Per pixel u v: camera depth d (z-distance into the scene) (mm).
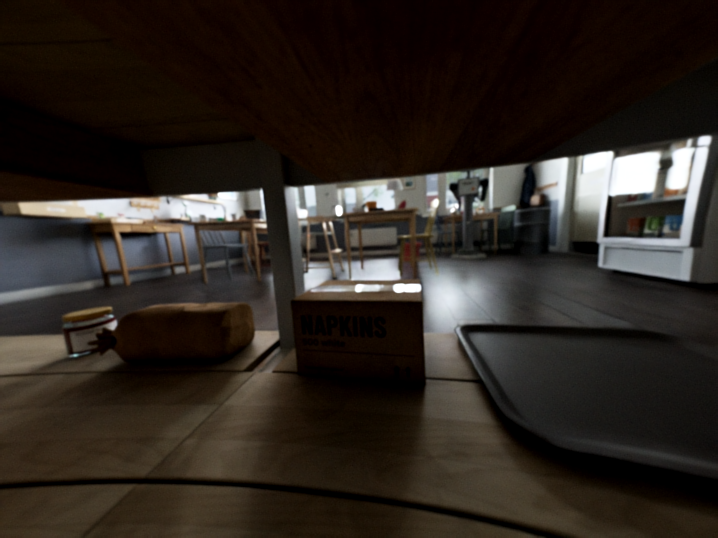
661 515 223
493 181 4601
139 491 260
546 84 216
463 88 208
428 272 2606
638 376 385
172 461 285
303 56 162
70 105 421
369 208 2466
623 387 360
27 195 589
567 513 218
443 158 399
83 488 273
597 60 195
